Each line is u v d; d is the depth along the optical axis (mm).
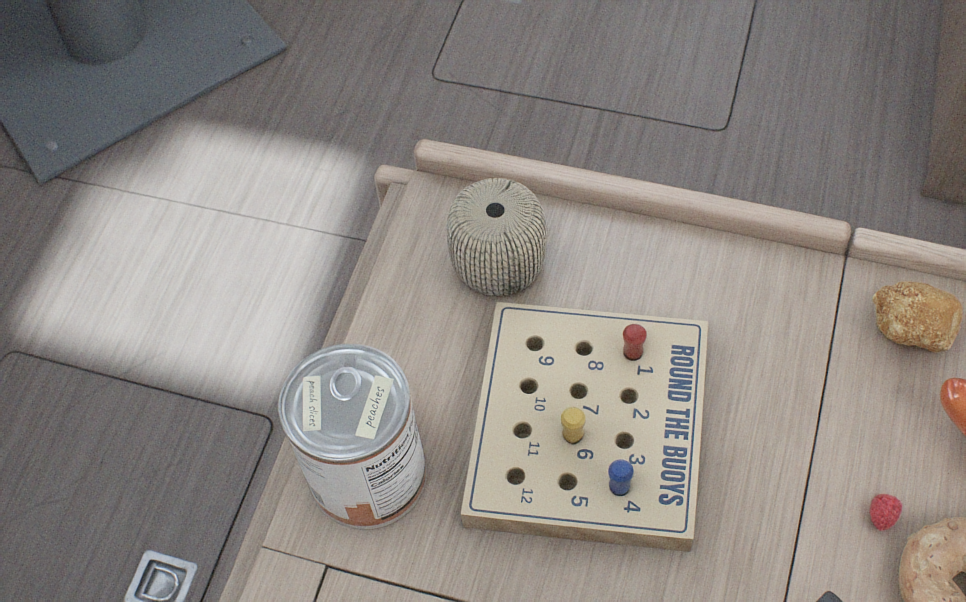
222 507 1673
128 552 1643
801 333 940
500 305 941
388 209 1057
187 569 1625
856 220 1868
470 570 853
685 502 845
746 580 837
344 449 786
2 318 1864
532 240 922
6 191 2002
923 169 1914
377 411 799
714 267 977
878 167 1921
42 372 1806
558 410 890
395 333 961
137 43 2144
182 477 1701
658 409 885
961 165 1804
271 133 2031
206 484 1693
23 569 1636
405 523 875
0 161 2039
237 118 2054
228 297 1859
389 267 995
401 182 1074
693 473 857
